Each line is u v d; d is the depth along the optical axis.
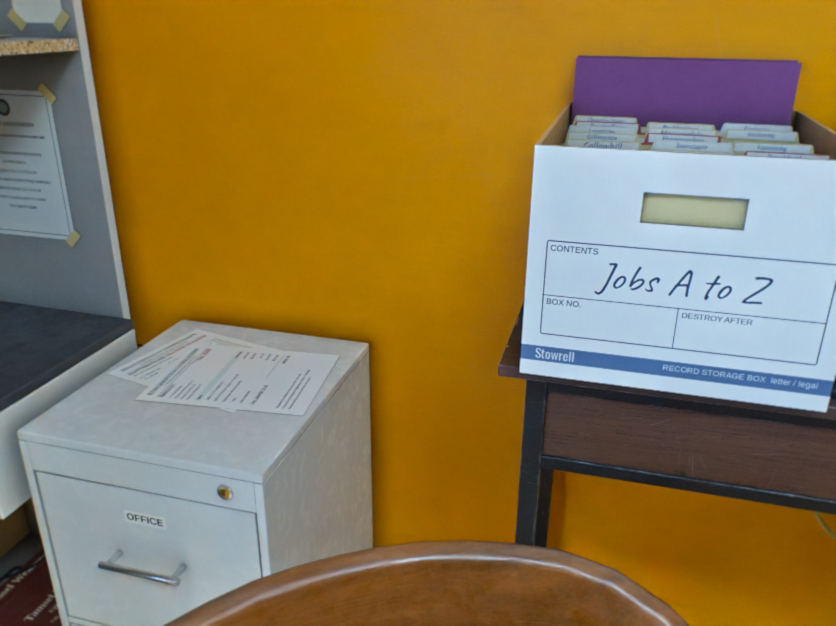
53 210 1.403
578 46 1.103
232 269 1.416
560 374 0.836
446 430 1.420
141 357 1.303
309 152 1.283
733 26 1.038
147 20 1.274
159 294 1.485
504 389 1.352
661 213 0.746
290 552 1.106
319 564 0.588
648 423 0.870
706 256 0.743
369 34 1.180
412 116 1.210
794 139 0.951
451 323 1.331
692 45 1.061
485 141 1.193
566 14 1.091
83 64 1.273
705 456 0.866
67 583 1.178
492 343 1.324
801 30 1.018
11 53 1.127
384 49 1.182
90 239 1.407
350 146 1.259
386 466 1.491
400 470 1.485
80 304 1.473
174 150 1.354
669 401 0.849
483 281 1.284
